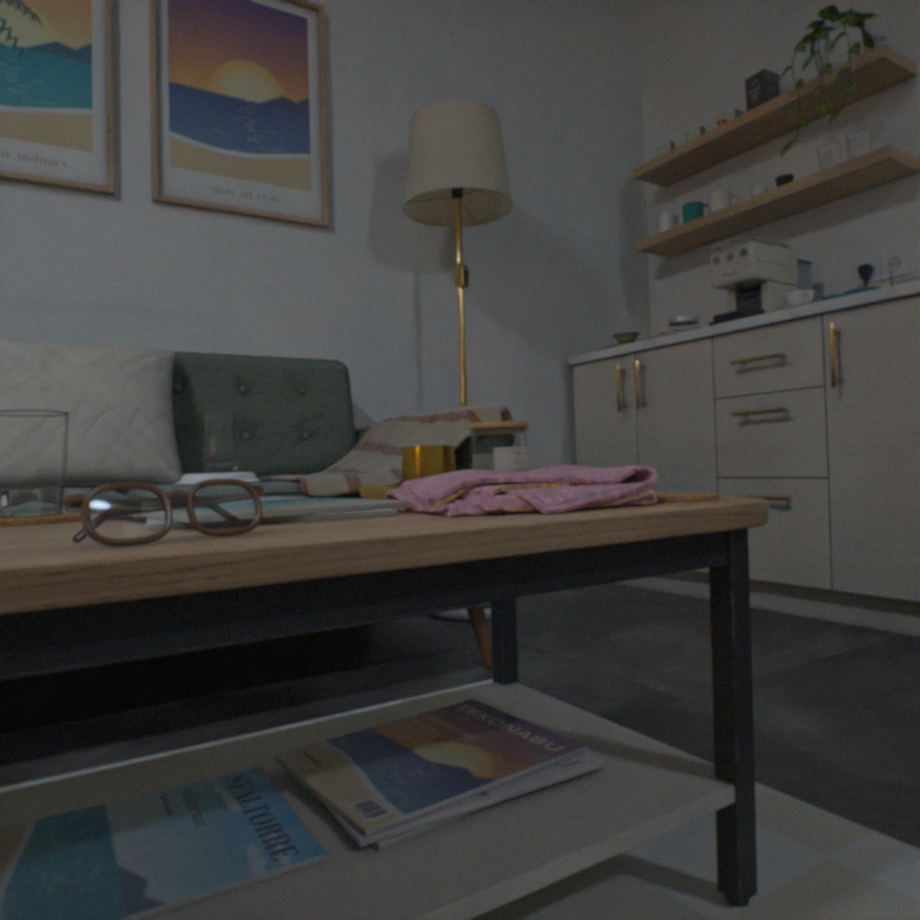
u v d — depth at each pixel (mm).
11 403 1455
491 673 1558
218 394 1837
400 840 613
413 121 2175
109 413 1525
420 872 567
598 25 2913
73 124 1868
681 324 2781
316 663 1680
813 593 1971
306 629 469
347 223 2290
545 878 570
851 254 2276
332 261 2259
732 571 699
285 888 549
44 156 1830
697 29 2775
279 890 547
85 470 1463
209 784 726
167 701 1426
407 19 2428
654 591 2461
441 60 2498
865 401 1773
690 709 1291
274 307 2155
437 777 702
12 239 1792
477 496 618
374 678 1547
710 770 735
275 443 1891
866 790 951
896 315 1703
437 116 2098
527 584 568
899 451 1704
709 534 687
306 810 677
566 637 1857
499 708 947
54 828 639
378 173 2354
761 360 2026
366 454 1850
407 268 2404
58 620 392
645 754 782
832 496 1853
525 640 1839
